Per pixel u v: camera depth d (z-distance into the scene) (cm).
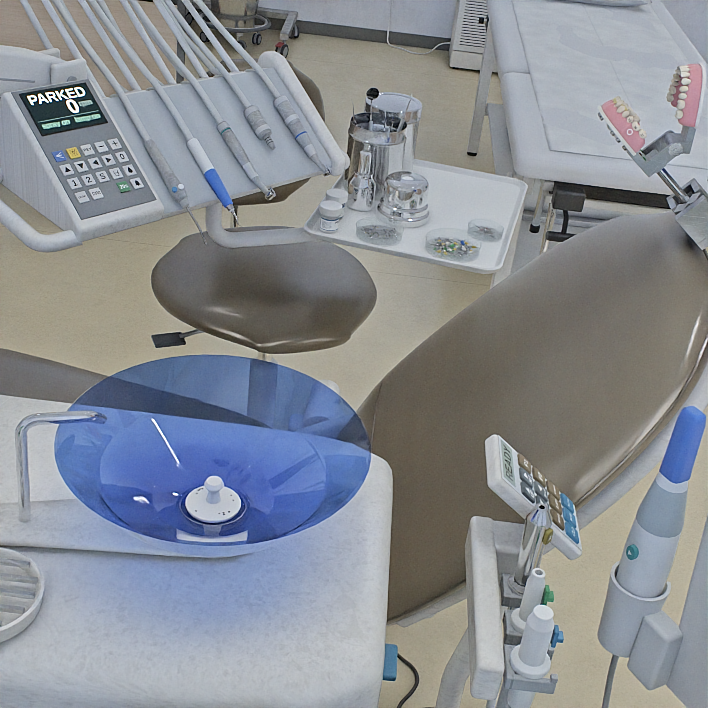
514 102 273.7
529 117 263.3
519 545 103.2
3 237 313.8
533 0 366.1
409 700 185.7
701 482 247.7
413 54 513.5
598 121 265.6
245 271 195.1
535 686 91.1
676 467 97.1
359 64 491.2
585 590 213.4
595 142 252.6
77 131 141.5
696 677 103.3
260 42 501.2
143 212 141.7
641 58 317.8
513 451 103.2
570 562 219.9
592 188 278.3
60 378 159.8
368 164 175.9
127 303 289.3
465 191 190.7
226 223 337.0
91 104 144.3
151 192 143.5
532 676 90.7
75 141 140.6
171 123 152.4
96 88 146.5
